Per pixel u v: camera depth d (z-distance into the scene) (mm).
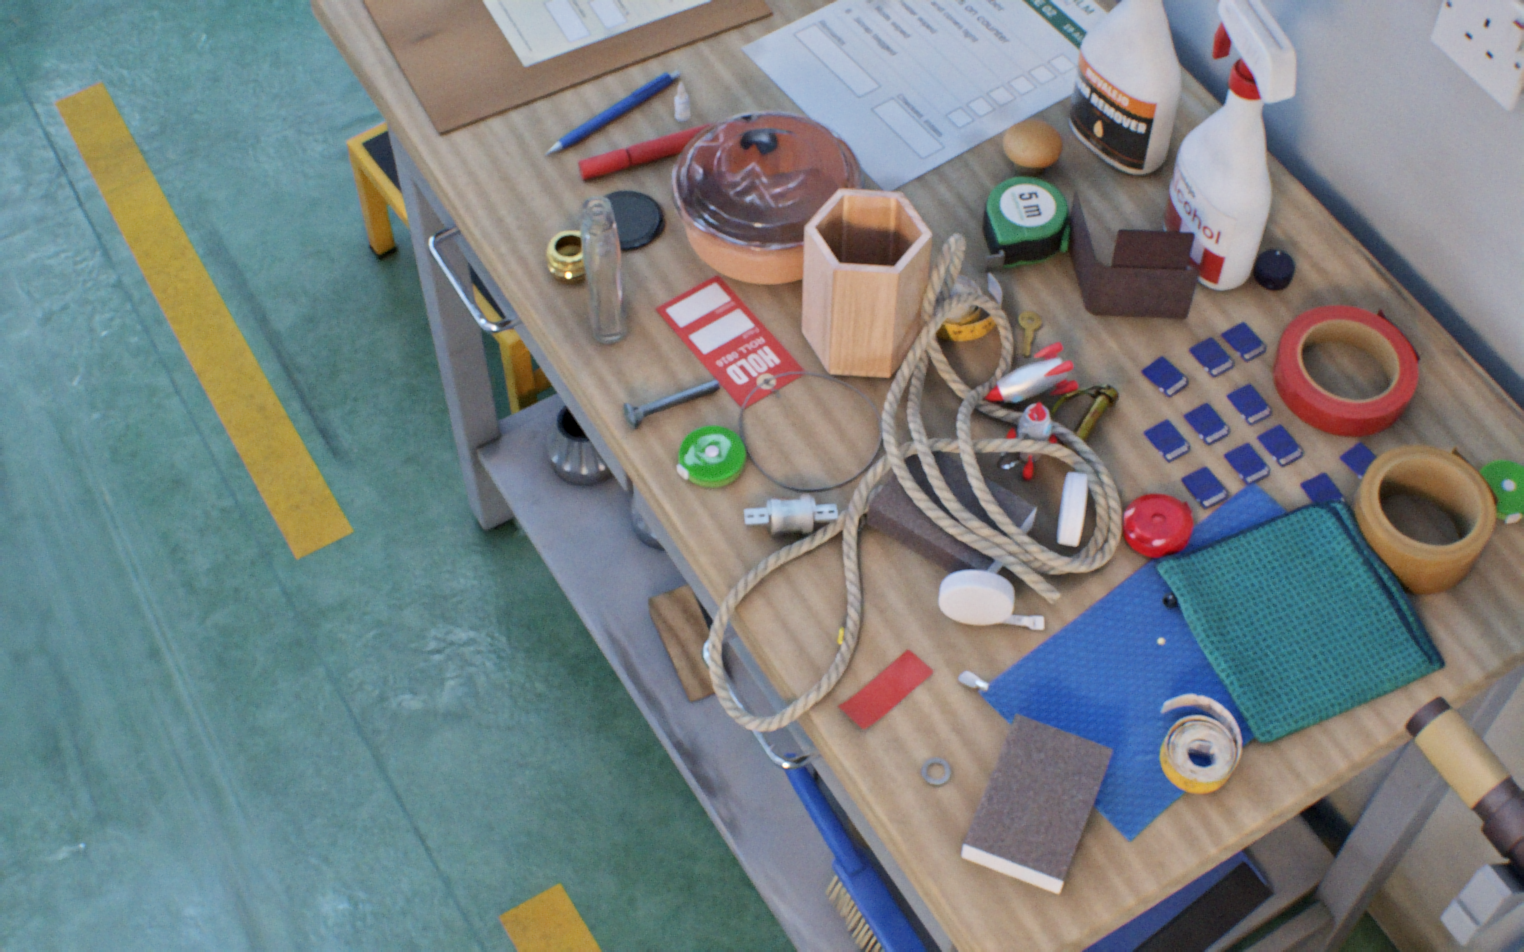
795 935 2003
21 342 2668
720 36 1747
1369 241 1673
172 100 2925
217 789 2296
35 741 2327
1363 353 1552
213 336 2672
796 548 1438
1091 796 1305
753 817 2076
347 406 2606
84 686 2370
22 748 2322
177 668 2386
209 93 2933
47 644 2402
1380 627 1400
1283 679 1376
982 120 1689
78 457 2560
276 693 2368
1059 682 1386
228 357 2652
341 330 2678
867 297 1459
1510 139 1457
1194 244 1565
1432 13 1471
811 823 2072
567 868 2245
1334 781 1358
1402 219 1619
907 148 1670
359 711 2355
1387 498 1475
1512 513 1456
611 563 2250
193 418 2595
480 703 2362
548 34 1743
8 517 2507
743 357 1546
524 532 2498
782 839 2062
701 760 2113
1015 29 1753
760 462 1492
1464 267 1574
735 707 1403
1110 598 1425
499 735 2339
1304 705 1365
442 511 2515
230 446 2570
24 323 2686
